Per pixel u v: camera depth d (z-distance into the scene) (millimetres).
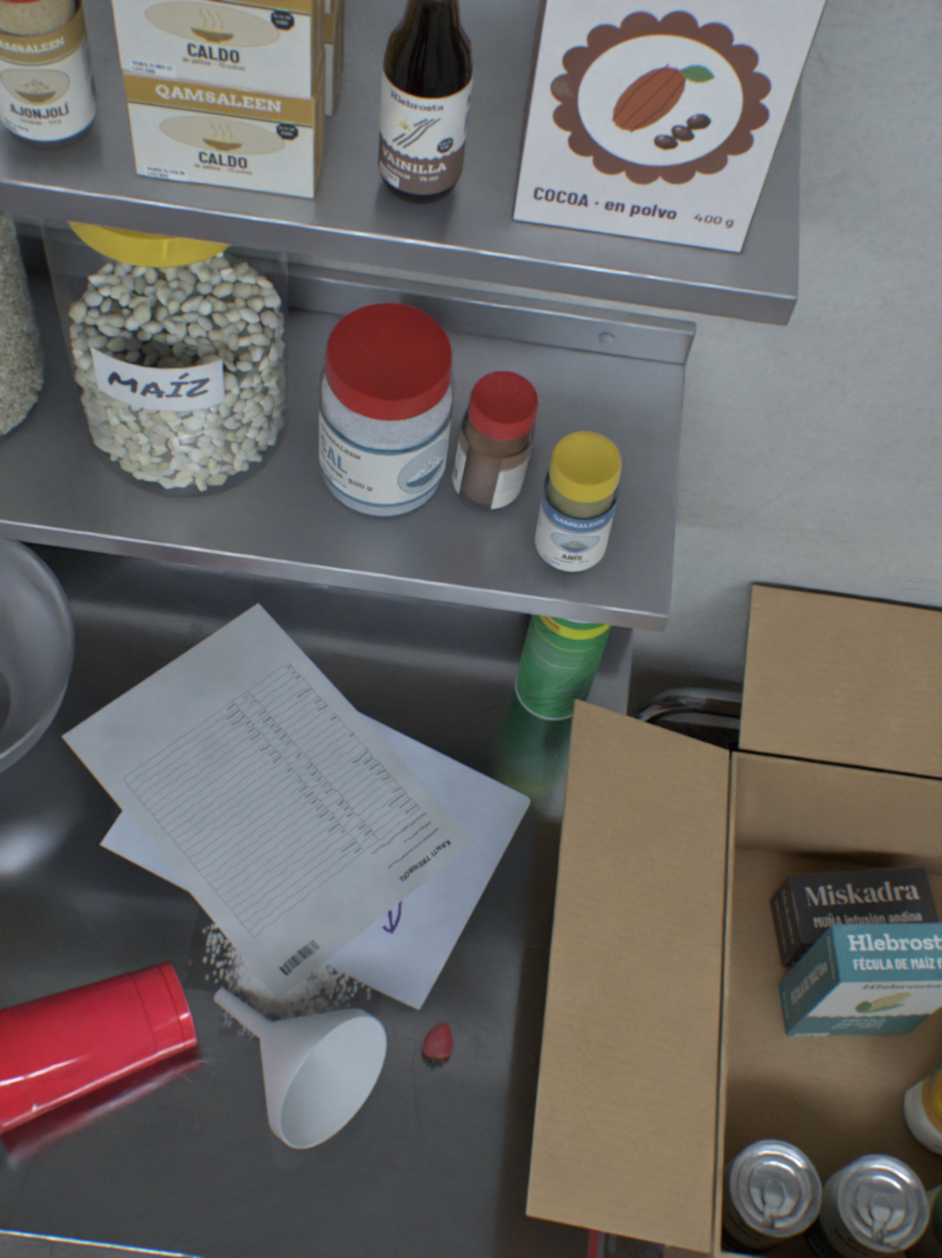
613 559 1038
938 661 1350
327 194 755
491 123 787
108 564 1427
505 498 1027
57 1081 1139
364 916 1288
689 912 1227
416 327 954
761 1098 1372
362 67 798
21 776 1323
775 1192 1234
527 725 1386
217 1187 1180
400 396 927
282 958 1266
